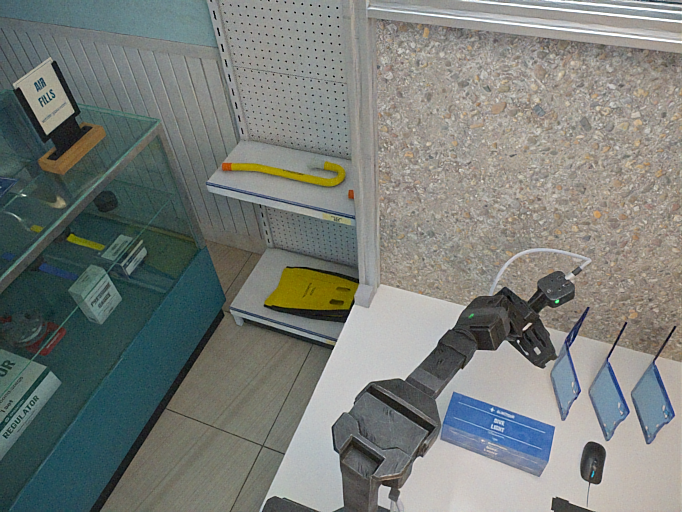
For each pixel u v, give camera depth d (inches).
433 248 45.90
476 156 37.56
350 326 49.25
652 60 28.91
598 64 30.10
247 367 81.84
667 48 26.80
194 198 92.76
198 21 65.88
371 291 49.96
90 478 64.56
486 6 28.58
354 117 37.07
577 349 46.14
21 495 54.79
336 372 46.22
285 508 37.11
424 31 32.47
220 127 77.84
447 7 29.38
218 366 82.29
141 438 74.18
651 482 38.65
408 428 24.60
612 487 38.61
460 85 34.14
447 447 41.32
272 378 80.32
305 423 43.36
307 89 64.46
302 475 40.64
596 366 44.97
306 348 83.37
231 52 64.74
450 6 29.28
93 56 77.17
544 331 35.09
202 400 78.69
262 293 84.07
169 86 75.71
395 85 35.89
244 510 68.17
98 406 62.80
